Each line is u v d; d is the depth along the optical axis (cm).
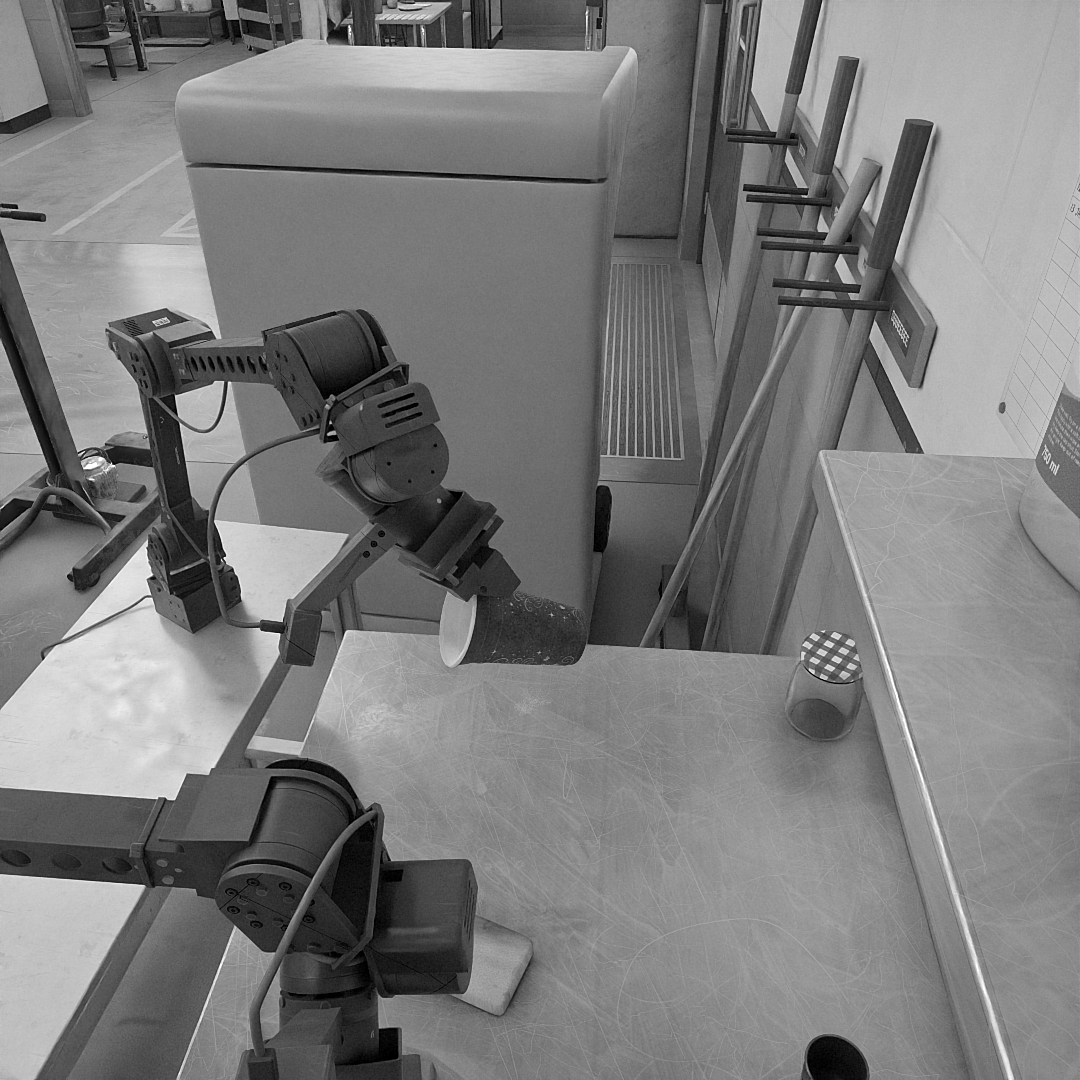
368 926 49.3
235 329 196.6
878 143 117.1
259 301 191.8
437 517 70.8
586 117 161.6
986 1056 22.4
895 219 99.5
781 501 169.2
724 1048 72.0
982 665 31.9
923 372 94.8
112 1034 161.5
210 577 138.9
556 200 169.7
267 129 171.3
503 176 172.0
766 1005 74.7
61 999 95.2
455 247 178.0
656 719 99.5
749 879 83.9
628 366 371.1
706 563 267.8
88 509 272.1
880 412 110.2
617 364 372.5
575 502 206.9
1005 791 27.7
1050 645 32.7
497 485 207.9
